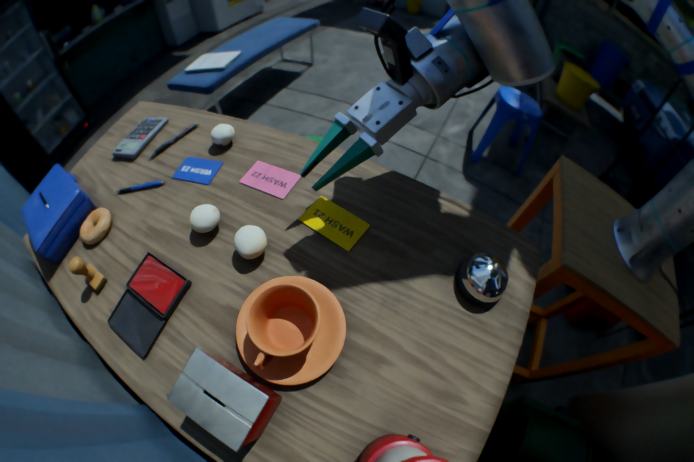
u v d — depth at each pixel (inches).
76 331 17.71
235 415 10.65
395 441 11.46
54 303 16.51
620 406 23.47
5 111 35.78
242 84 74.18
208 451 12.99
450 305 16.16
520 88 79.65
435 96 13.03
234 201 18.78
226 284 16.53
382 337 15.48
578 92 44.85
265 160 20.21
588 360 25.84
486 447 28.94
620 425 21.78
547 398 41.66
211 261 17.09
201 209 16.54
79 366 13.46
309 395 14.32
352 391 14.42
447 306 16.14
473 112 69.75
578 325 46.62
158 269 16.28
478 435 13.39
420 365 14.91
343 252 17.34
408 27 96.84
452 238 17.81
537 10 95.77
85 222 17.36
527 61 8.68
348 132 14.86
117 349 14.83
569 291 49.38
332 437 13.53
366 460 11.22
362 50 83.29
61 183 16.42
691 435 9.50
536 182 60.23
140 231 18.01
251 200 18.79
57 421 6.75
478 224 18.28
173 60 88.00
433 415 13.91
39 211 15.42
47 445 5.62
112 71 78.36
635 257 15.01
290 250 17.37
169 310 15.36
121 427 10.72
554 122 72.59
